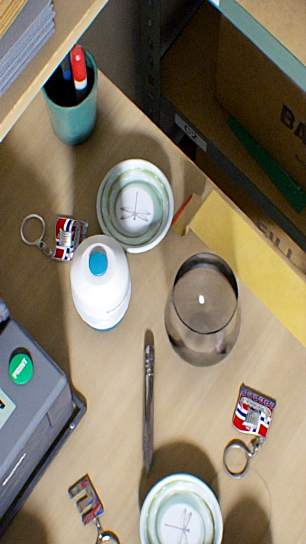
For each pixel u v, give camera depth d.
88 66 1.220
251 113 1.642
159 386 1.196
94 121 1.253
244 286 1.229
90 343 1.208
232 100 1.668
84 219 1.249
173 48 1.741
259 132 1.663
